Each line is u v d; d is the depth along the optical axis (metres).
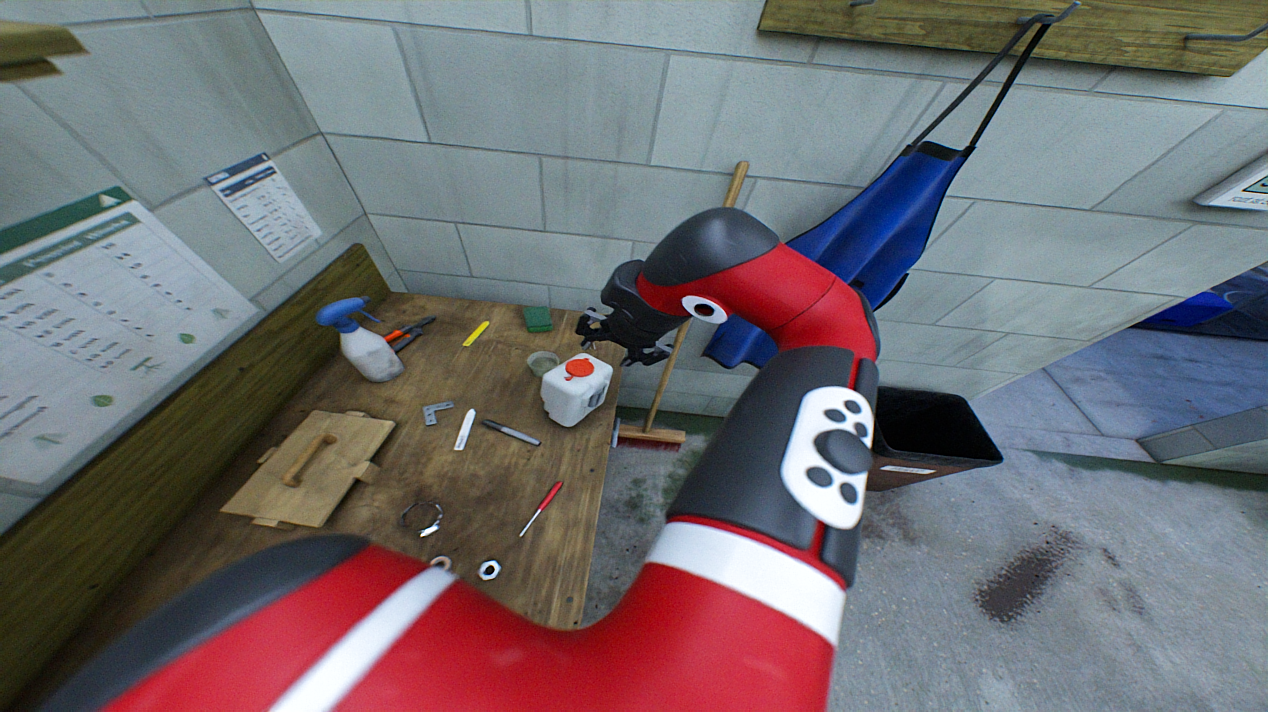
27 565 0.492
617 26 0.631
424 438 0.812
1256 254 0.875
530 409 0.882
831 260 0.930
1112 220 0.838
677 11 0.608
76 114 0.480
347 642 0.124
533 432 0.840
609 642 0.156
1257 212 0.794
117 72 0.509
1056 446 1.909
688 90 0.701
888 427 1.661
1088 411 2.087
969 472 1.768
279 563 0.140
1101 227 0.854
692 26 0.622
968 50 0.599
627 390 1.747
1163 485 1.791
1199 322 2.677
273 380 0.801
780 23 0.593
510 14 0.631
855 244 0.863
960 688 1.215
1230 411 2.162
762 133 0.752
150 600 0.588
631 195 0.895
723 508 0.190
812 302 0.324
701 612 0.156
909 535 1.545
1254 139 0.684
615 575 1.371
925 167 0.703
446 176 0.898
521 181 0.891
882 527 1.560
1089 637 1.338
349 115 0.797
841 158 0.779
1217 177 0.743
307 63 0.721
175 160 0.588
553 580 0.644
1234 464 1.817
